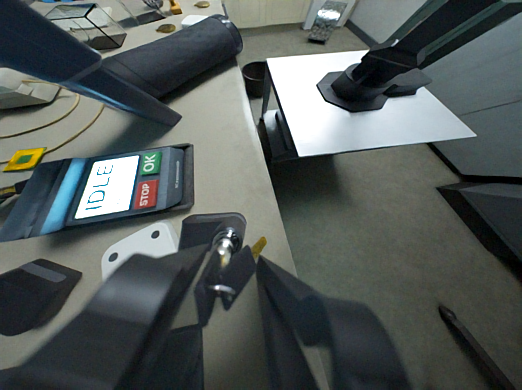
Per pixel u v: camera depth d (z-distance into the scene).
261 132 1.156
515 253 0.662
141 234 0.139
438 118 0.379
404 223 0.830
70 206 0.127
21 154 0.189
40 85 0.231
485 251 0.762
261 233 0.147
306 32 1.941
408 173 0.973
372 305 0.670
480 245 0.774
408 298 0.680
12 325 0.102
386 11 1.482
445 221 0.832
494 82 0.715
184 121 0.220
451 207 0.867
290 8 1.625
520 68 0.642
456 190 0.826
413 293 0.688
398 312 0.658
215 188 0.169
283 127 0.840
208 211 0.157
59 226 0.117
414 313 0.656
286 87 0.447
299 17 1.740
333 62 0.507
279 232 0.147
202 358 0.106
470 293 0.685
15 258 0.140
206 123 0.217
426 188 0.924
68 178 0.130
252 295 0.124
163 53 0.191
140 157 0.150
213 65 0.261
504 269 0.725
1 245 0.145
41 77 0.084
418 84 0.380
